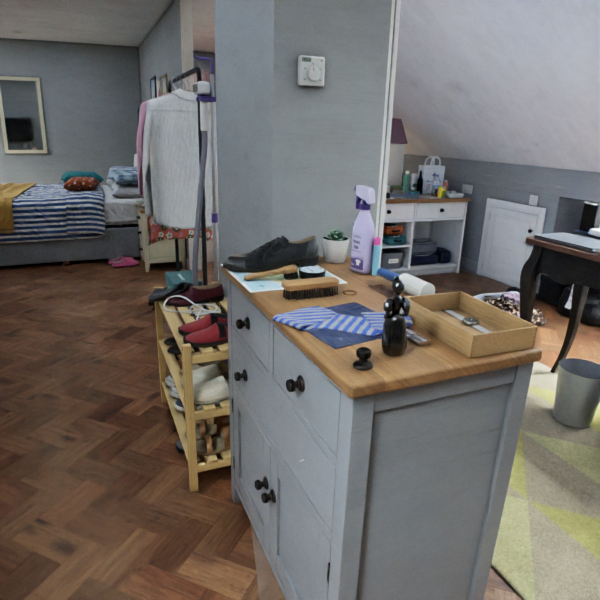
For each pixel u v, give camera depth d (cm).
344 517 93.3
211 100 231.0
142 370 278.9
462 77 375.4
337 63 156.7
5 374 268.5
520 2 273.2
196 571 151.7
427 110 458.7
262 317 126.9
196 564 154.2
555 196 407.2
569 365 243.3
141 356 296.0
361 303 122.3
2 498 178.0
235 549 160.5
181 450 207.0
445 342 99.9
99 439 215.3
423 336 100.7
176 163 282.3
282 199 163.8
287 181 162.6
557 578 151.2
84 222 474.6
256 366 136.3
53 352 297.2
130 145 707.6
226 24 189.1
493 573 153.7
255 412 142.0
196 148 284.3
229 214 212.1
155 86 558.8
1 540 159.4
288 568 131.6
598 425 235.8
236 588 146.4
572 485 193.6
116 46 661.7
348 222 176.1
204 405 179.5
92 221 476.7
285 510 128.7
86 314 359.7
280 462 125.9
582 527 172.0
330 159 166.0
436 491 102.9
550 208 413.0
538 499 185.7
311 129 160.2
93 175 557.2
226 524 170.9
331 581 102.3
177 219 291.8
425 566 109.8
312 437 103.9
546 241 234.8
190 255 472.3
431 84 413.4
